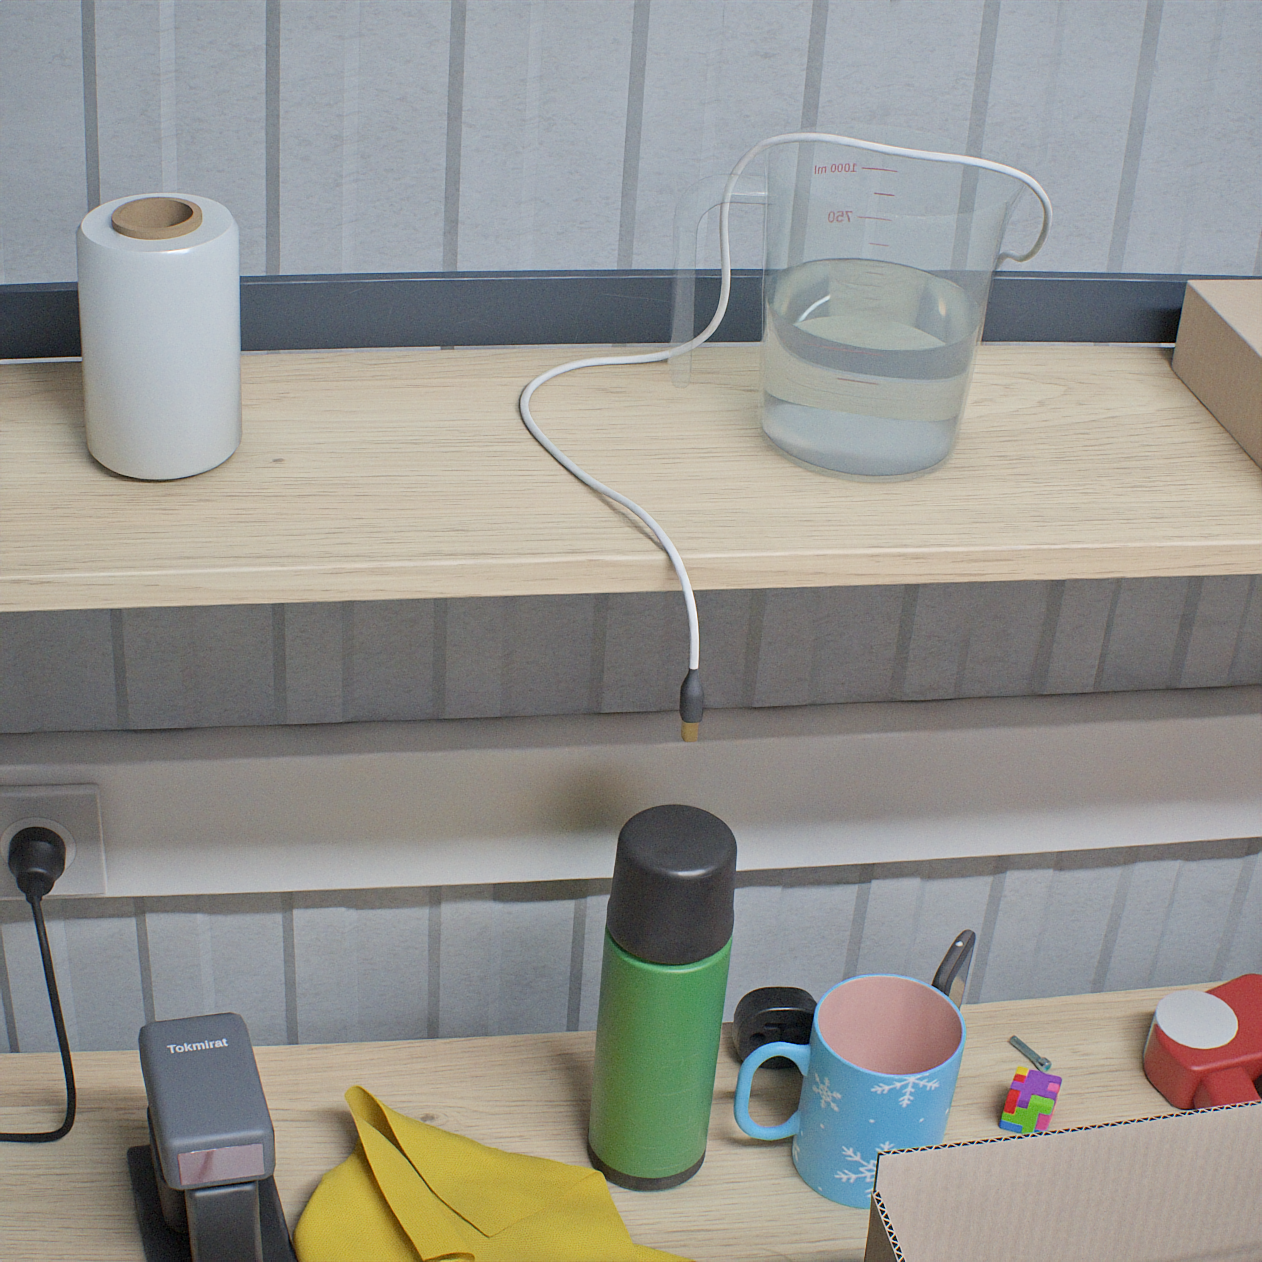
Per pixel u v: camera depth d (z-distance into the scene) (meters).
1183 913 1.649
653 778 1.457
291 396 1.139
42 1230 1.350
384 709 1.443
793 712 1.480
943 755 1.482
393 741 1.429
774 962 1.608
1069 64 1.262
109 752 1.401
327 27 1.186
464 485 1.072
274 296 1.163
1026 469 1.117
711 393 1.165
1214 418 1.180
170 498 1.048
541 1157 1.436
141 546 1.011
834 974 1.628
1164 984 1.689
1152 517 1.085
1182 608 1.491
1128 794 1.526
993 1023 1.564
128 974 1.535
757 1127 1.427
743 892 1.563
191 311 1.010
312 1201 1.351
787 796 1.481
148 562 1.000
